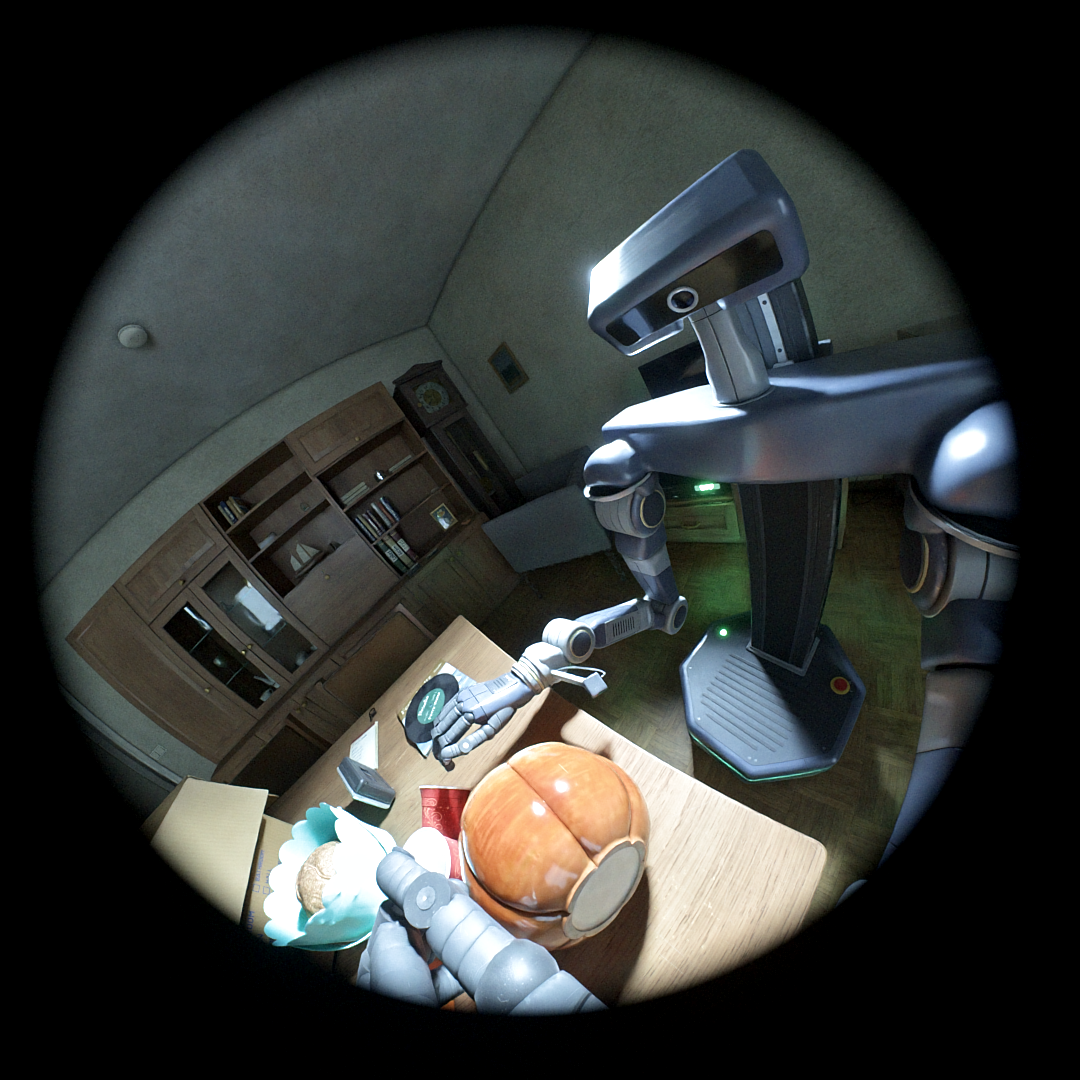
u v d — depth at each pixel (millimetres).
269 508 1314
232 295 597
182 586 827
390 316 1642
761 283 101
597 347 1375
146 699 571
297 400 1522
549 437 2212
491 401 2373
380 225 814
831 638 420
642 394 1404
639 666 972
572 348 1484
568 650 343
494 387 2209
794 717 362
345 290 1092
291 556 1366
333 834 217
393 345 1958
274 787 398
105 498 588
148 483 857
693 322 178
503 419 2447
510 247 1173
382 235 883
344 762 321
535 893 76
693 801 155
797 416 142
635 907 95
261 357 1042
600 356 1406
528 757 177
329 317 1203
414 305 1702
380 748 423
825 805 248
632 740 728
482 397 2415
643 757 222
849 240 320
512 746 319
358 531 1525
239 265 515
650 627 462
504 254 1229
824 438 132
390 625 712
